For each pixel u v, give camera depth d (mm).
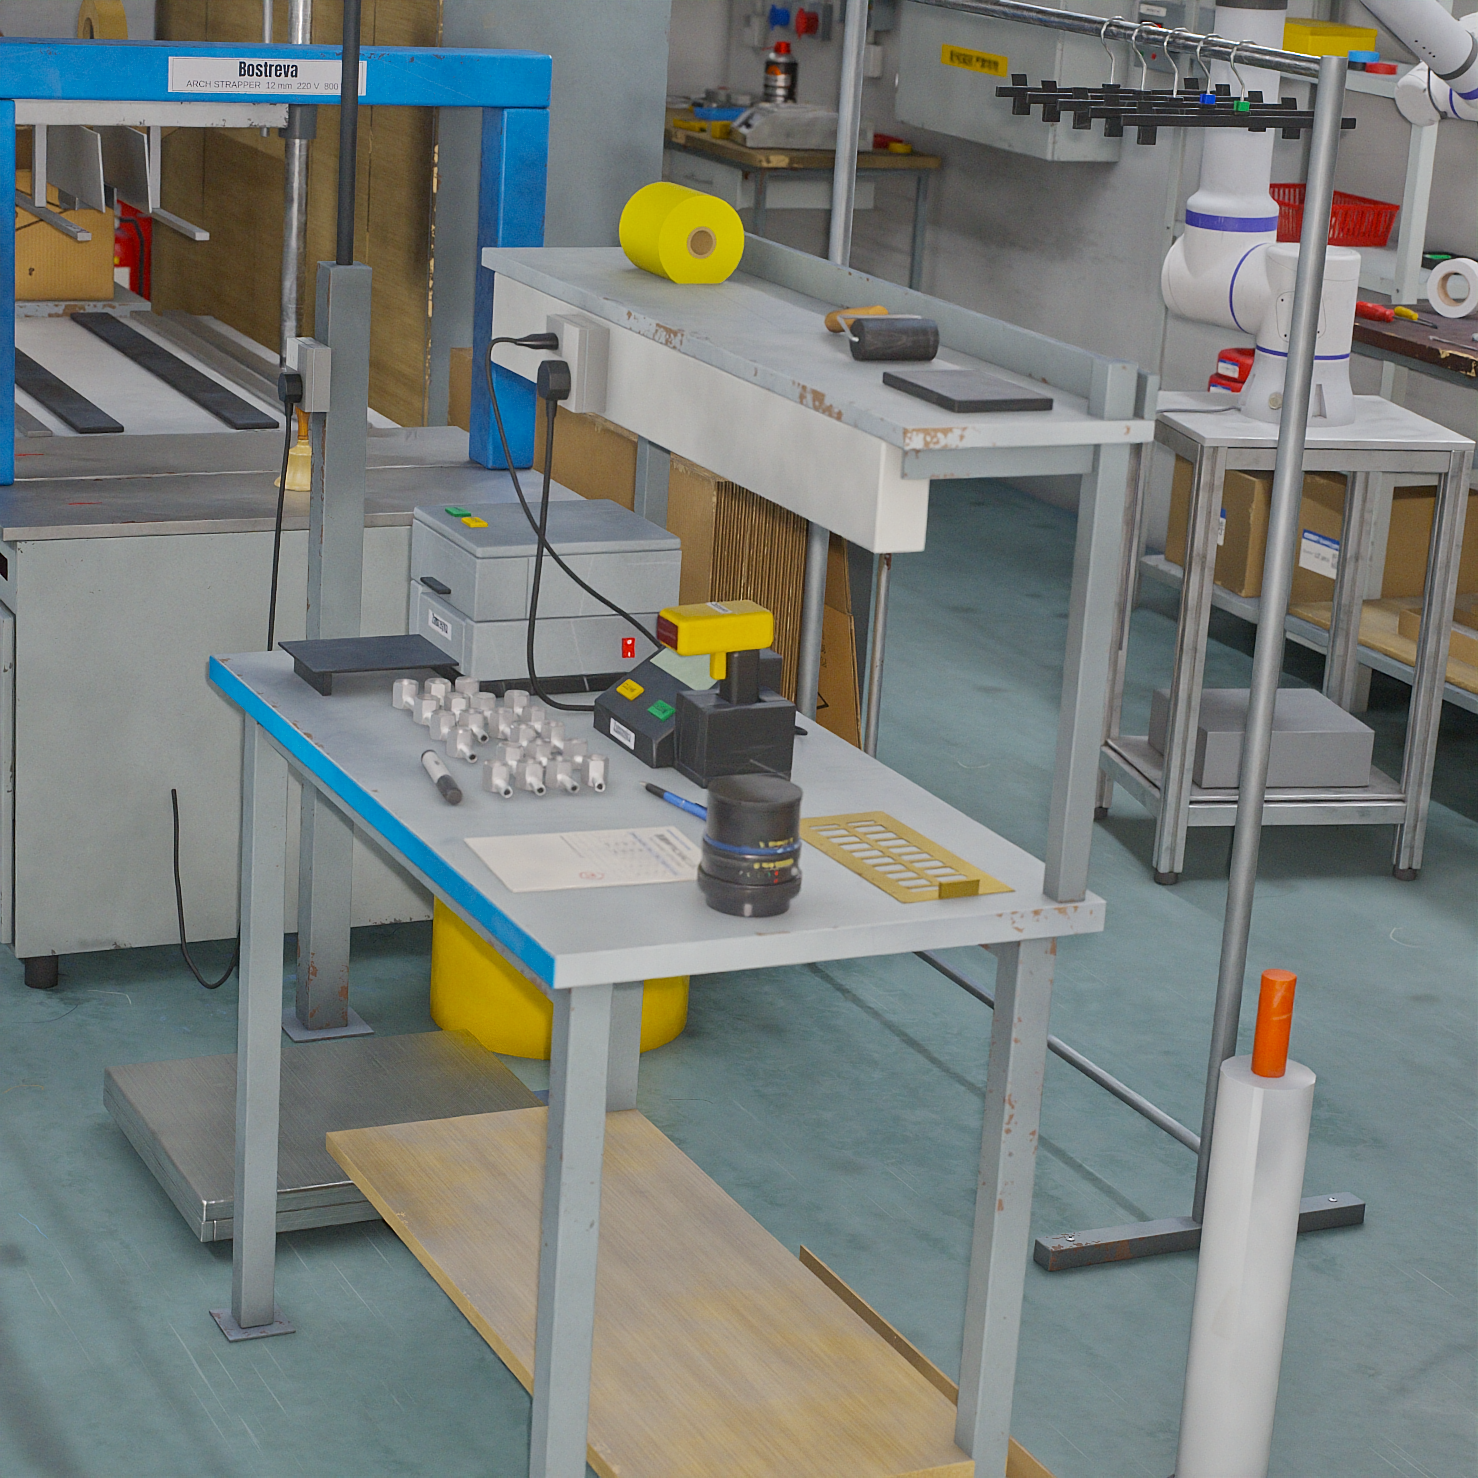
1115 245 8281
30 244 6429
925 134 9110
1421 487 6949
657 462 3838
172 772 4858
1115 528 2975
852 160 4977
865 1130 4581
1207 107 4117
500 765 3298
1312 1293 4172
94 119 5709
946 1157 4509
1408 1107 4788
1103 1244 4208
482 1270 3576
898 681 6855
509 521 3669
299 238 5944
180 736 4848
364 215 6333
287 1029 4790
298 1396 3746
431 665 3603
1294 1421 3840
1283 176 7622
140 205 5681
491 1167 3837
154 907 4906
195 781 4878
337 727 3464
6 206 4779
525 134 5086
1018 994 3106
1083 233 8412
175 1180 4136
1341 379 5638
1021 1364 3934
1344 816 5731
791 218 9872
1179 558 7493
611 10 6048
